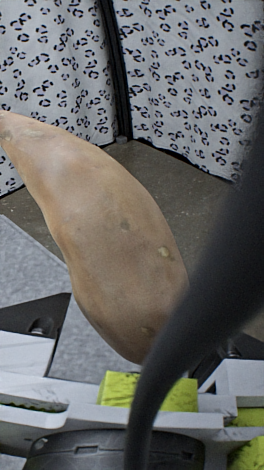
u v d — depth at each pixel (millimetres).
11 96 576
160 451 69
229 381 96
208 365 121
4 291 559
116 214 147
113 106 711
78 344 467
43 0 441
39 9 455
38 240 620
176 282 146
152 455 68
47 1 444
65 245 162
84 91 644
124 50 562
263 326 402
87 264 153
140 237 145
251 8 275
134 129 743
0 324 135
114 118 740
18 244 620
